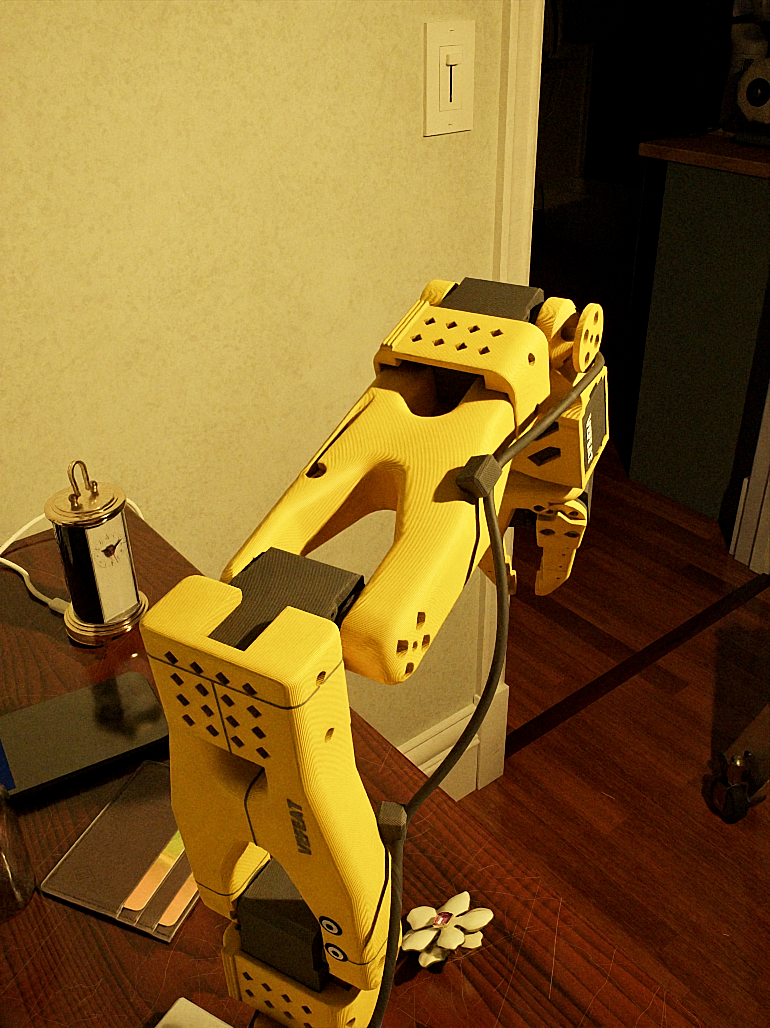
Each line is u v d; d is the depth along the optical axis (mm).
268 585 255
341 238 1032
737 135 2147
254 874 313
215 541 1090
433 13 990
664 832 1557
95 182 841
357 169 1010
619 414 2966
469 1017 413
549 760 1704
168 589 701
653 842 1540
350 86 964
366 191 1028
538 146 4713
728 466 2324
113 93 819
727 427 2289
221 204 927
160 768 541
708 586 2160
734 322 2177
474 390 303
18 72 764
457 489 272
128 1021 414
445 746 1534
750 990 1311
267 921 300
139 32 812
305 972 302
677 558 2261
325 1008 301
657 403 2436
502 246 1170
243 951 317
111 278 886
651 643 1986
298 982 307
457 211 1121
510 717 1802
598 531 2372
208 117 882
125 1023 413
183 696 248
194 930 453
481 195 1135
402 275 1107
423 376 315
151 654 241
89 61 796
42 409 895
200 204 913
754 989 1312
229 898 306
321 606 247
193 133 880
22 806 522
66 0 765
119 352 921
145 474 995
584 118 4818
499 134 1110
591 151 4968
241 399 1034
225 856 288
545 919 456
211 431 1026
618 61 4829
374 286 1088
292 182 967
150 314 926
